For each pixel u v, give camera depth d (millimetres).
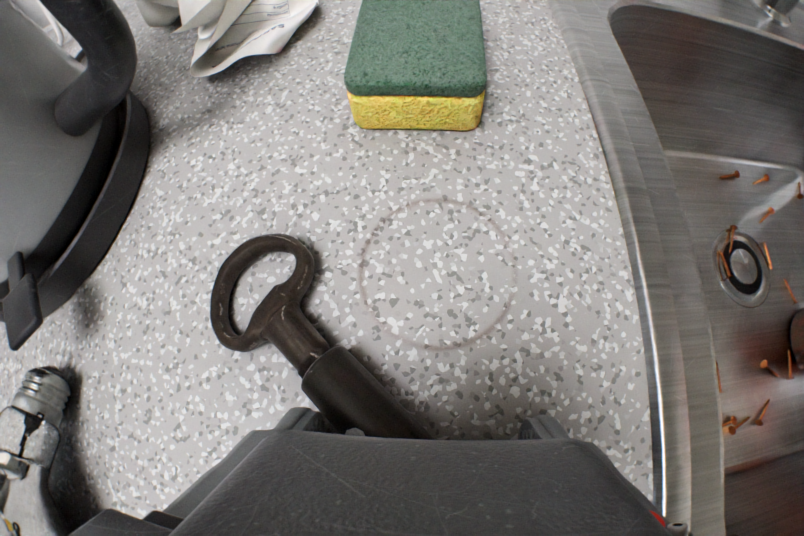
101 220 161
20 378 151
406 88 151
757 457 239
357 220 164
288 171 177
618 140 164
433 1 170
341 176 173
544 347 139
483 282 150
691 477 112
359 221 164
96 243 162
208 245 167
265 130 188
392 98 158
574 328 140
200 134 193
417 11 167
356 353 145
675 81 270
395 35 161
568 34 195
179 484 130
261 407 140
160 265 166
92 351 153
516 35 200
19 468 102
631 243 148
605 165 164
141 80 221
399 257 157
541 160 168
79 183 151
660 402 123
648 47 245
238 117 194
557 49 194
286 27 198
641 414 126
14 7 106
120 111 191
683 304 136
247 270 161
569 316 142
